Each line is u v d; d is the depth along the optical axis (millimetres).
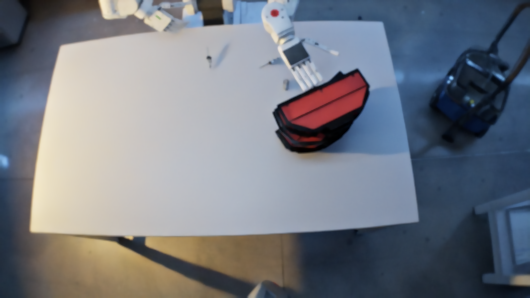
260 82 1305
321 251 1860
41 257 1826
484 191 1951
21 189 1961
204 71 1322
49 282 1779
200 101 1282
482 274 1786
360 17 2318
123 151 1223
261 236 1888
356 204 1161
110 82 1315
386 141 1231
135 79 1316
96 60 1350
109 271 1815
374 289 1789
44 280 1781
